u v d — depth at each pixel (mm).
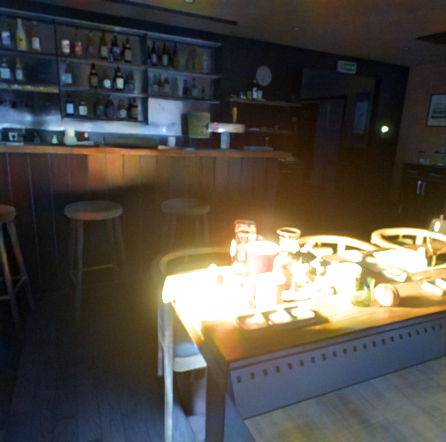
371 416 764
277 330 876
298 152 10920
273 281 1028
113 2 3731
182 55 4719
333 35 4633
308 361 826
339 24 4148
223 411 800
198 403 1637
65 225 2633
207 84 4951
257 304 1048
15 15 3891
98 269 2815
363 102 7426
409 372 914
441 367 942
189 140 4762
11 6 3884
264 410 756
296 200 5623
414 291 1150
